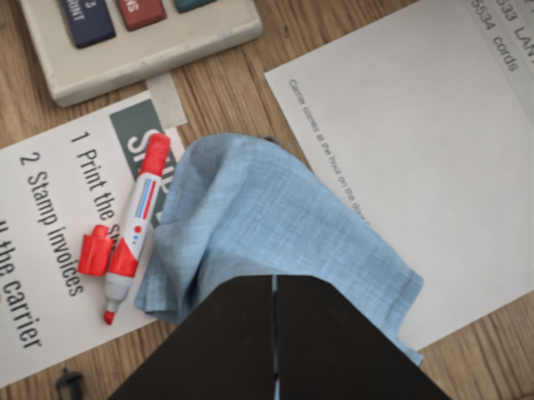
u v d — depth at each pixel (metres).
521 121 0.307
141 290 0.291
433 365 0.288
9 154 0.302
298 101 0.308
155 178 0.287
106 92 0.300
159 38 0.290
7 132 0.305
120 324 0.289
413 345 0.288
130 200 0.287
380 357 0.088
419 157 0.304
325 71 0.311
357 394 0.079
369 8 0.318
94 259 0.276
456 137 0.306
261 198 0.285
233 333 0.098
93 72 0.287
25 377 0.285
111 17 0.292
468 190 0.301
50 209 0.298
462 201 0.300
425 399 0.077
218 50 0.302
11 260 0.294
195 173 0.296
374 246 0.287
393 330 0.279
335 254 0.292
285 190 0.283
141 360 0.287
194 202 0.298
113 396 0.080
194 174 0.297
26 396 0.284
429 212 0.299
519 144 0.305
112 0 0.293
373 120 0.307
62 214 0.297
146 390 0.081
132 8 0.286
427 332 0.289
